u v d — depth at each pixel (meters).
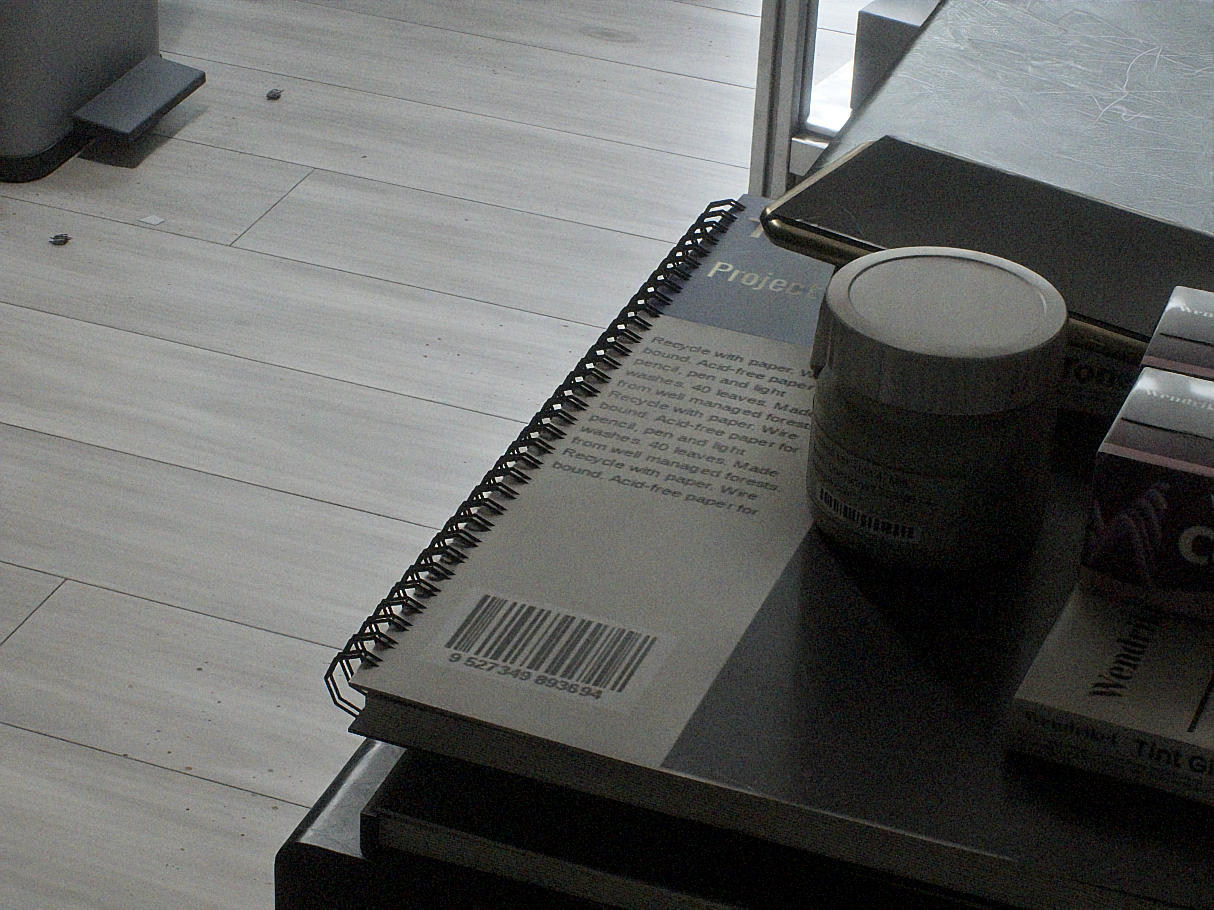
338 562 2.534
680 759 0.723
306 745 2.318
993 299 0.790
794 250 0.895
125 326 2.859
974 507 0.784
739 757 0.725
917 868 0.708
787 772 0.721
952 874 0.705
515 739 0.733
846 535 0.798
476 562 0.791
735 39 3.489
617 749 0.725
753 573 0.793
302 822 0.761
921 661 0.762
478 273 2.978
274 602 2.480
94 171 3.133
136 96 3.168
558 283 2.968
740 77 3.400
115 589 2.486
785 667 0.757
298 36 3.445
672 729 0.733
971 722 0.741
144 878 2.176
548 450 0.841
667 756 0.724
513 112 3.297
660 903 0.728
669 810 0.726
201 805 2.250
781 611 0.778
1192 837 0.705
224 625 2.449
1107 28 1.205
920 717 0.742
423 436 2.712
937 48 1.181
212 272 2.957
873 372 0.771
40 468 2.639
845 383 0.781
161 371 2.790
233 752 2.307
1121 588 0.757
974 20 1.206
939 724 0.740
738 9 3.564
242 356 2.820
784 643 0.766
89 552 2.531
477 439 2.712
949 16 1.209
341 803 0.764
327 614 2.469
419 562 0.796
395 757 0.781
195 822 2.233
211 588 2.493
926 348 0.765
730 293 0.923
